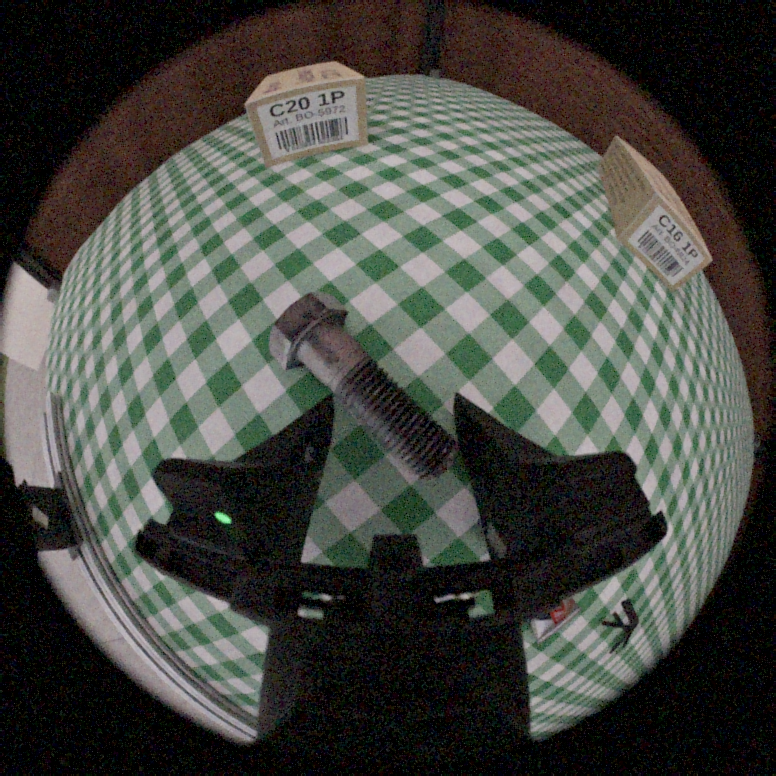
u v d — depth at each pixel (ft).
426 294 0.489
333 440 0.423
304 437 0.301
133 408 0.425
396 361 0.456
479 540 0.382
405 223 0.537
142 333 0.471
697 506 0.349
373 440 0.424
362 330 0.469
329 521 0.390
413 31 0.581
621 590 0.320
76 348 0.466
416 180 0.584
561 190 0.621
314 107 0.447
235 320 0.475
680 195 0.491
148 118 0.393
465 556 0.375
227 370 0.449
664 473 0.394
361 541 0.382
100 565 0.269
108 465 0.386
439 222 0.540
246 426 0.425
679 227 0.327
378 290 0.490
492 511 0.274
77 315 0.502
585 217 0.590
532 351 0.465
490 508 0.280
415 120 0.716
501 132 0.728
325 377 0.369
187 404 0.432
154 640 0.232
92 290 0.526
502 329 0.474
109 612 0.195
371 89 0.881
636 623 0.256
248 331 0.469
